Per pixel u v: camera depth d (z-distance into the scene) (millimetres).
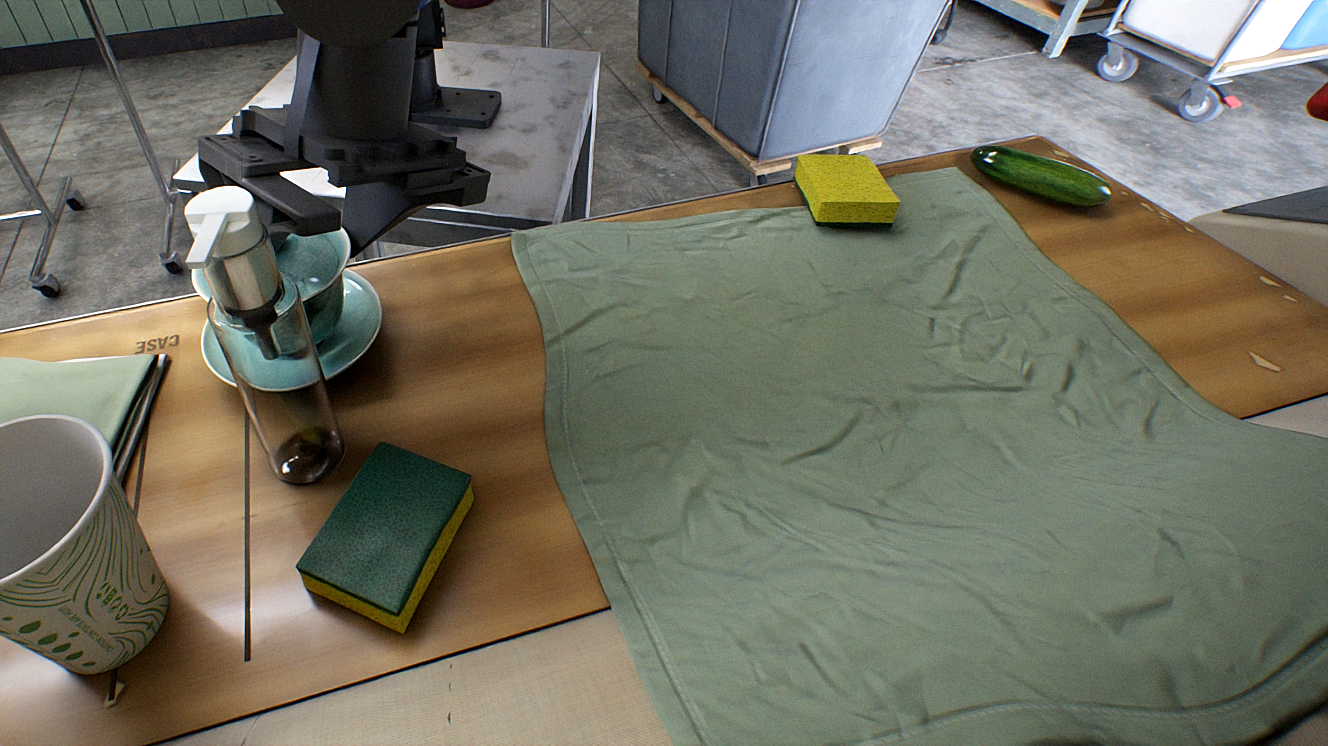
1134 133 2375
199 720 312
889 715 270
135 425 422
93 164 2401
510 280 523
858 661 287
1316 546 316
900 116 2498
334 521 356
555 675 298
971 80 2686
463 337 481
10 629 275
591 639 317
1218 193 2112
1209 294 493
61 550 257
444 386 449
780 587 329
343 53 321
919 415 422
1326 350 452
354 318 483
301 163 352
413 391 447
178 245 2056
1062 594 304
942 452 402
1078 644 288
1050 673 280
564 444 413
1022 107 2524
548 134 753
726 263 530
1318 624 293
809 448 407
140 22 2945
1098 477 373
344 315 487
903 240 544
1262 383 434
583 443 413
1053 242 539
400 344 478
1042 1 2861
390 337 483
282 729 296
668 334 476
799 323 482
